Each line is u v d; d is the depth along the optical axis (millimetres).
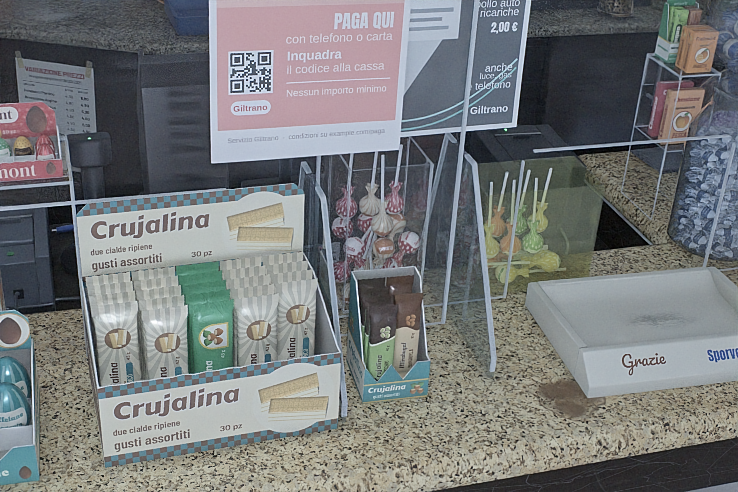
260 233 1162
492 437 1142
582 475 1202
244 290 1109
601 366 1214
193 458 1087
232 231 1150
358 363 1185
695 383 1243
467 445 1129
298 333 1148
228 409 1081
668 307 1359
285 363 1075
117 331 1074
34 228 1471
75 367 1209
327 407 1122
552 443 1144
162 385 1040
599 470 1206
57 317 1294
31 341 1126
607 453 1160
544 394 1213
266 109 1106
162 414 1057
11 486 1036
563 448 1145
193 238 1138
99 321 1066
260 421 1102
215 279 1137
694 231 1531
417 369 1175
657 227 1603
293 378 1088
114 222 1099
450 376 1234
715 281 1403
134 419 1049
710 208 1488
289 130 1125
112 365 1092
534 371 1252
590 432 1160
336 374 1104
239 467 1079
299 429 1125
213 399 1068
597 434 1160
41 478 1048
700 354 1245
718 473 1273
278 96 1103
